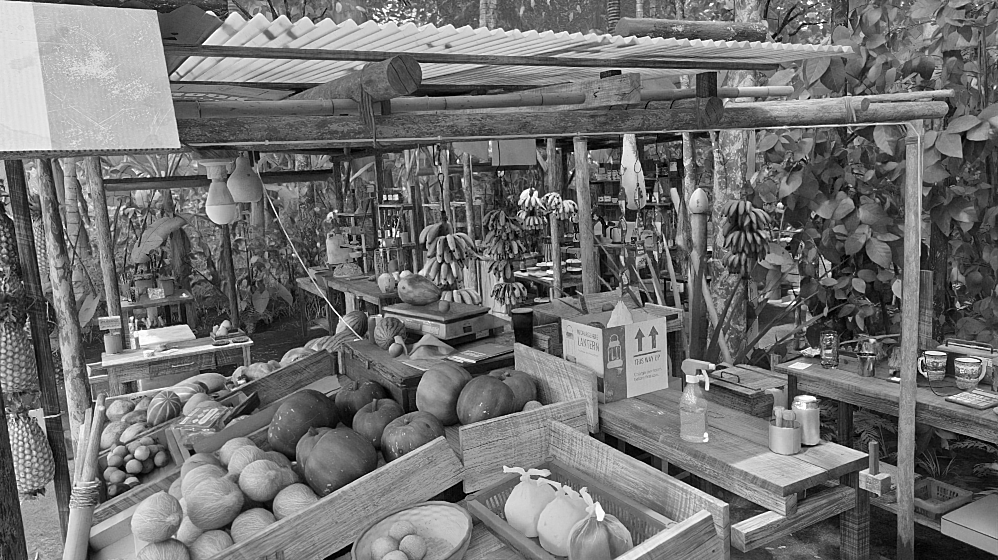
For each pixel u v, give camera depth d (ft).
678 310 13.217
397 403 7.566
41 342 7.829
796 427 5.905
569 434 6.763
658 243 7.586
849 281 13.391
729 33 6.150
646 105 7.372
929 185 11.730
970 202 11.860
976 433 8.759
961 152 10.373
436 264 13.572
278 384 9.808
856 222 12.999
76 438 10.761
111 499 7.397
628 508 5.544
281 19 3.955
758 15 14.002
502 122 5.754
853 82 12.759
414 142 5.467
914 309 8.811
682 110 6.712
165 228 28.504
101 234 15.430
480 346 8.989
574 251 28.927
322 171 28.127
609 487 5.832
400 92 4.783
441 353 8.804
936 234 12.679
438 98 5.842
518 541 5.348
